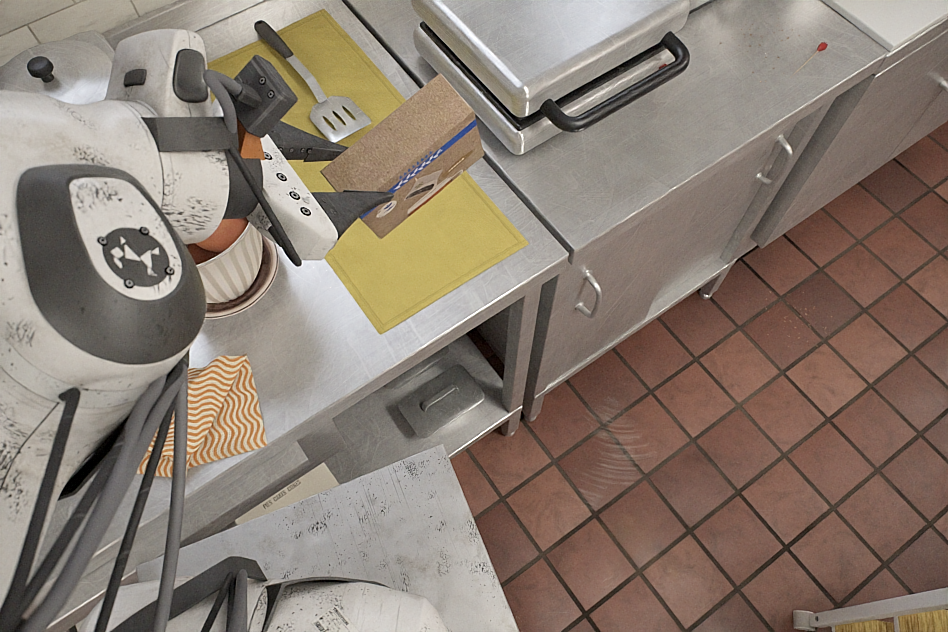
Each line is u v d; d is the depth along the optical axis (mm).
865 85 1306
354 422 1661
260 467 955
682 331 1983
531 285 1047
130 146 400
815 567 1704
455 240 1053
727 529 1744
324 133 1132
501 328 1618
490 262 1036
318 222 502
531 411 1777
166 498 888
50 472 293
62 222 331
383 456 1625
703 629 1645
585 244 1053
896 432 1852
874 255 2093
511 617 816
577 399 1896
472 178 1104
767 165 1496
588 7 1059
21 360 338
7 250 328
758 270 2069
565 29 1039
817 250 2099
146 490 363
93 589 888
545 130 1088
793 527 1746
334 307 1006
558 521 1755
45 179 341
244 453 913
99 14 1145
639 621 1653
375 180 601
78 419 372
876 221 2144
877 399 1892
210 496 938
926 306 2015
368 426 1657
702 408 1883
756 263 2080
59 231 330
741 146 1138
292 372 962
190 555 847
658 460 1821
